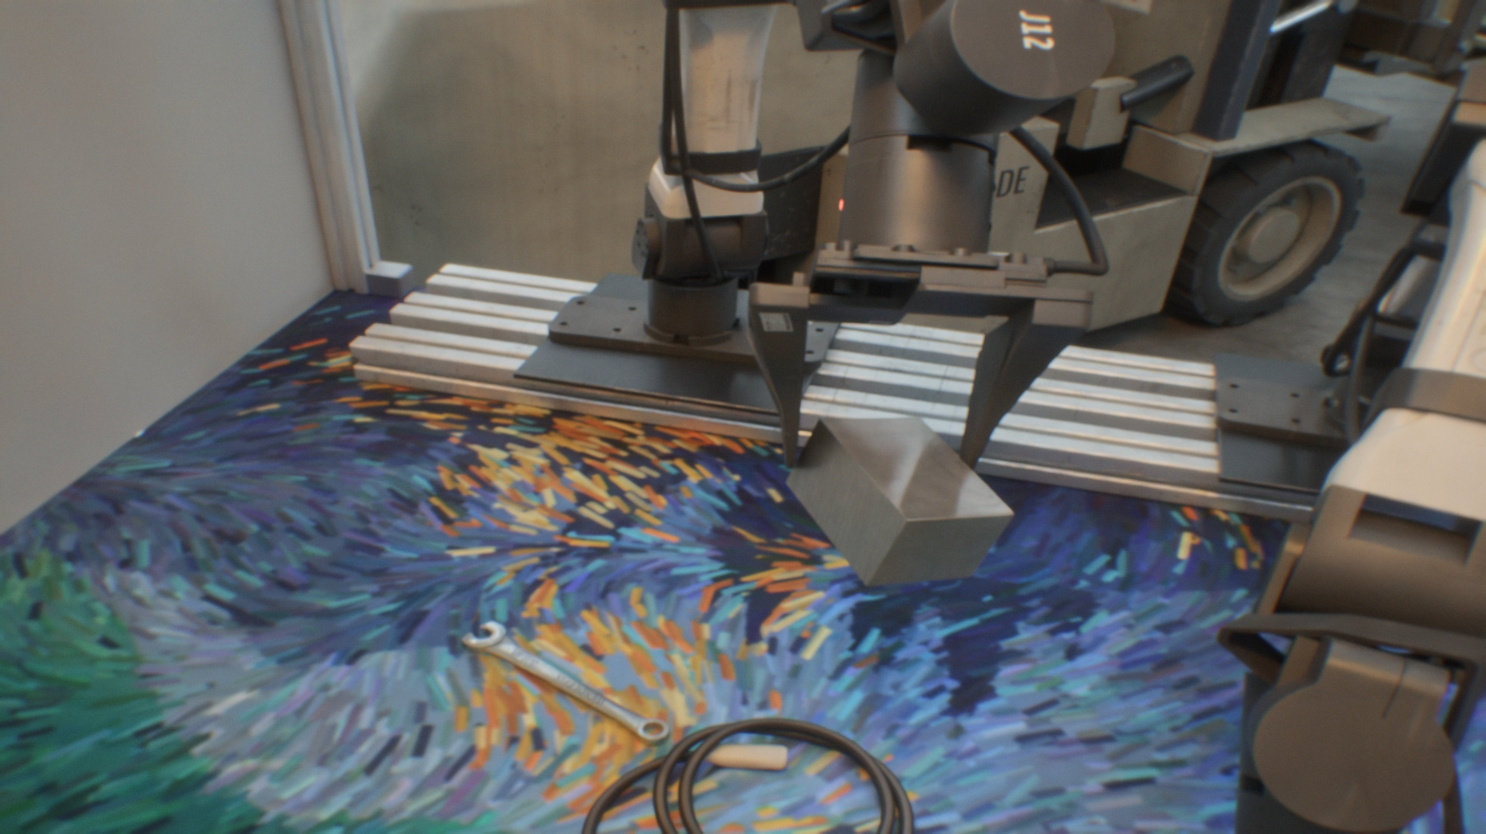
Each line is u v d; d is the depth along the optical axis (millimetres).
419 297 1043
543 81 1466
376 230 1484
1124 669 741
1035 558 830
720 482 892
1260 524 872
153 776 646
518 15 1401
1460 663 495
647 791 650
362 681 710
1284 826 479
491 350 973
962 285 467
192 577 782
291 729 677
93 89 796
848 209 509
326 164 1047
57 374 825
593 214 1617
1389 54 2567
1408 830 646
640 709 699
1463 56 2427
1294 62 2425
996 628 768
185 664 717
